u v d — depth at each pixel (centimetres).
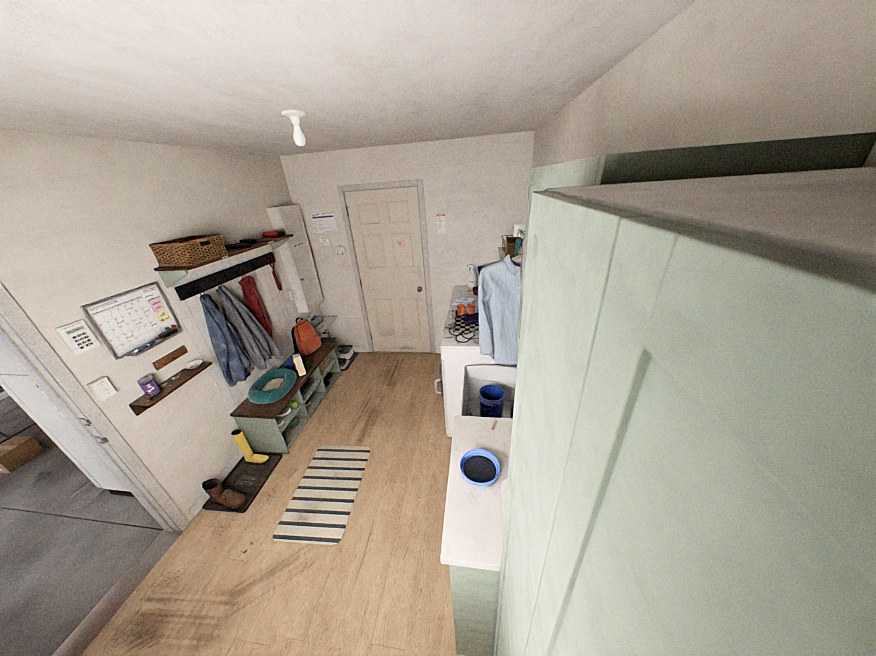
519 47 87.3
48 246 141.8
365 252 344.4
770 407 8.2
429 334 385.3
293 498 222.6
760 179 31.3
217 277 231.2
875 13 37.5
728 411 9.6
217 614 164.4
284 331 314.7
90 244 157.3
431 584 169.9
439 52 86.5
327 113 147.3
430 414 293.3
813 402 7.1
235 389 251.2
